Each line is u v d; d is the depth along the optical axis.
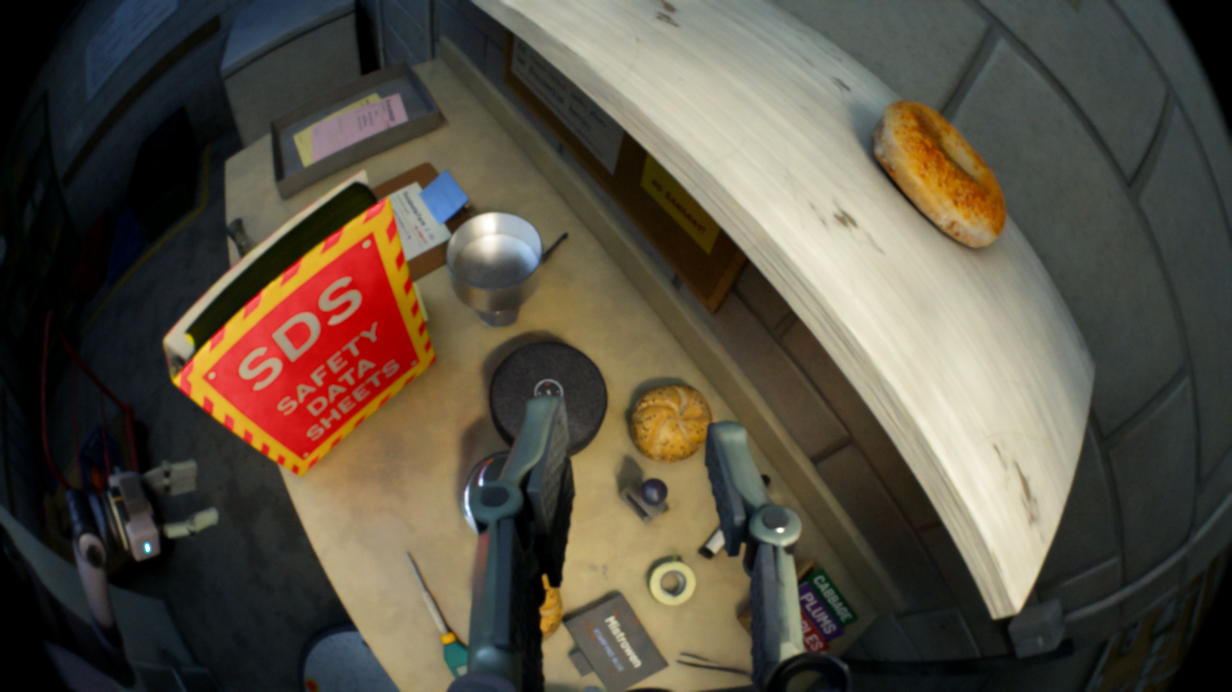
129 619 0.477
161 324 1.385
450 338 0.661
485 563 0.106
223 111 1.820
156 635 0.619
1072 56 0.121
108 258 1.396
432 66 0.946
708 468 0.175
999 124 0.224
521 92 0.743
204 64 1.410
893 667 0.600
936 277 0.195
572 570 0.553
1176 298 0.099
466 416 0.617
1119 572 0.168
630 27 0.247
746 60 0.251
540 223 0.773
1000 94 0.208
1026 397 0.176
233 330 0.304
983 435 0.160
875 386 0.170
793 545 0.124
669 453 0.600
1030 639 0.273
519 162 0.830
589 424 0.574
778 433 0.612
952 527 0.156
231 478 1.236
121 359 1.237
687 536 0.594
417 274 0.693
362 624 0.466
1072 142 0.168
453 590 0.515
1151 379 0.147
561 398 0.168
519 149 0.845
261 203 0.709
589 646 0.498
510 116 0.813
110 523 0.182
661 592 0.539
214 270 1.560
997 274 0.212
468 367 0.647
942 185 0.196
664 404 0.619
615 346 0.697
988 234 0.197
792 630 0.097
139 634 0.489
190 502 1.134
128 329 1.310
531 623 0.116
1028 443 0.164
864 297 0.178
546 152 0.770
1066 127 0.167
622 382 0.675
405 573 0.512
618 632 0.511
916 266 0.195
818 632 0.493
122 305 1.341
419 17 1.020
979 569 0.145
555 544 0.144
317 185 0.745
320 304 0.385
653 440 0.604
